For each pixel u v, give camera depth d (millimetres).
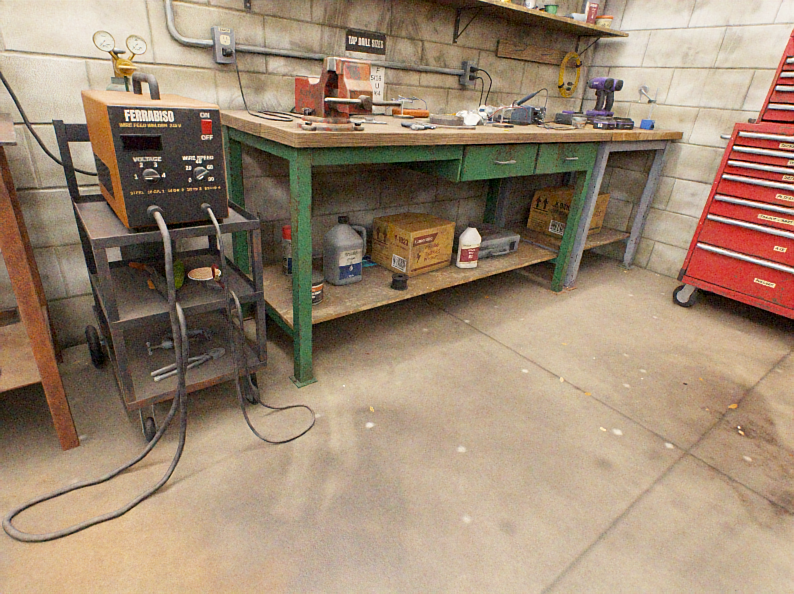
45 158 1494
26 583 962
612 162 3085
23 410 1424
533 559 1090
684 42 2629
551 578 1051
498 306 2359
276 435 1400
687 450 1475
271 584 992
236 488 1212
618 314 2376
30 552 1022
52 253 1602
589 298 2540
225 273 1155
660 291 2712
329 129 1307
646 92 2664
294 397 1571
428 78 2301
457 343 1985
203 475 1243
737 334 2265
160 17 1540
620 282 2800
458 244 2392
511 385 1729
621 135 2274
